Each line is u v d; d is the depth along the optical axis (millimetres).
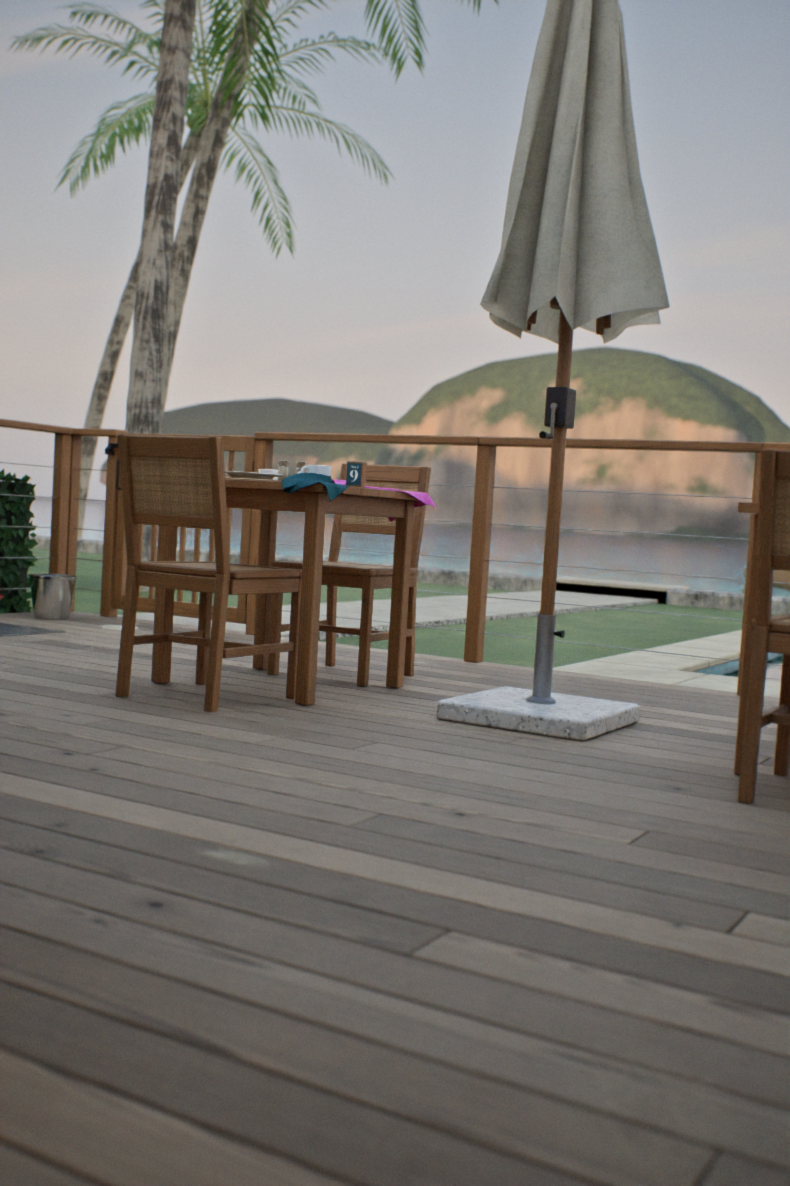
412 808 2736
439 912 2022
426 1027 1561
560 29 3890
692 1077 1463
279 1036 1508
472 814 2722
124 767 2980
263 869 2204
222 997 1618
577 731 3726
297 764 3138
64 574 6898
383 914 1995
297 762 3163
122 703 3922
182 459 3866
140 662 4953
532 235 3904
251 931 1877
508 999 1669
